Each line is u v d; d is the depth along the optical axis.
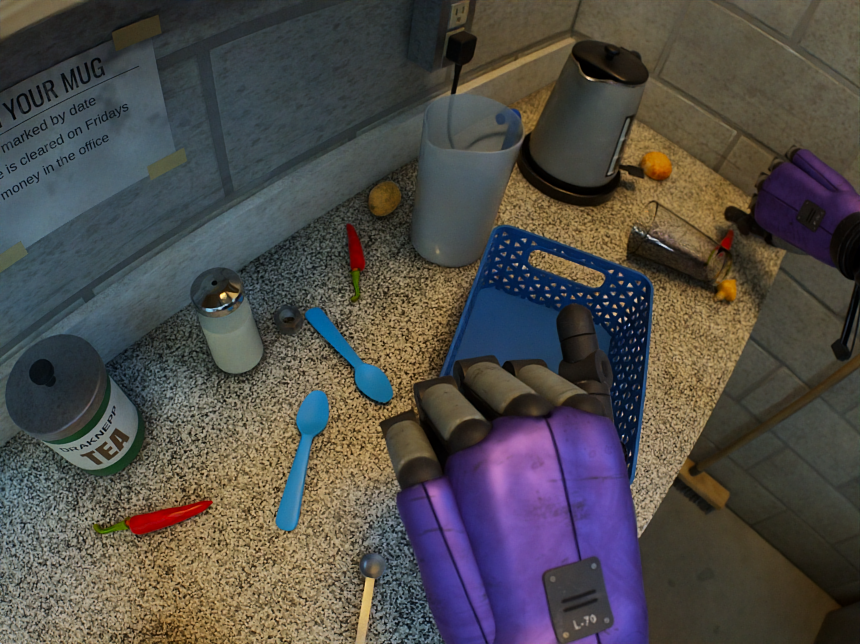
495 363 0.367
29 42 0.290
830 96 0.684
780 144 0.804
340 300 0.645
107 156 0.414
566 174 0.770
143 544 0.451
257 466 0.516
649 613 1.267
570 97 0.690
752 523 1.423
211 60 0.440
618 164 0.776
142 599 0.421
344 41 0.555
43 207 0.389
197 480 0.498
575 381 0.350
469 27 0.631
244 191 0.599
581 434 0.276
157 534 0.460
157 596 0.426
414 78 0.704
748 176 0.888
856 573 1.175
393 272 0.680
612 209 0.810
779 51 0.706
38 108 0.329
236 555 0.462
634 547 0.259
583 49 0.668
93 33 0.329
